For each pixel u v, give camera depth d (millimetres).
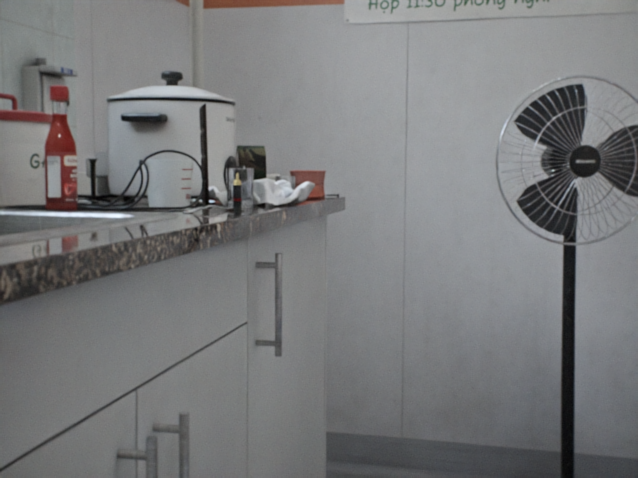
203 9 2830
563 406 2280
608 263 2608
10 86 1821
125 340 950
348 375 2815
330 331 2817
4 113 1409
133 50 2407
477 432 2735
